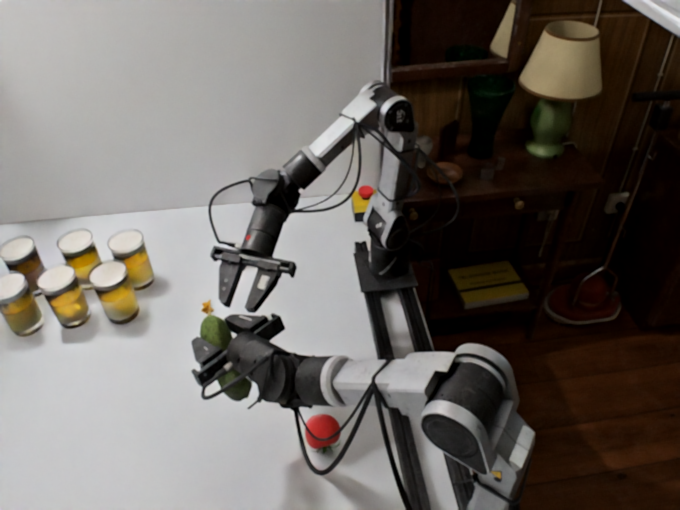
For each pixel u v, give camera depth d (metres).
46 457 0.972
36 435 1.006
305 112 1.381
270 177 0.966
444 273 2.281
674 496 1.746
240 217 1.485
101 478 0.942
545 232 2.259
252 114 1.369
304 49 1.279
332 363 0.631
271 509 0.896
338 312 1.214
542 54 1.622
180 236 1.431
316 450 0.971
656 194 2.084
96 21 1.189
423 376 0.537
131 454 0.975
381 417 0.558
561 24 1.674
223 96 1.331
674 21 0.326
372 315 1.164
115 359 1.136
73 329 1.201
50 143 1.360
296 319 1.202
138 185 1.465
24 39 1.193
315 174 0.973
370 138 1.449
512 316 2.357
